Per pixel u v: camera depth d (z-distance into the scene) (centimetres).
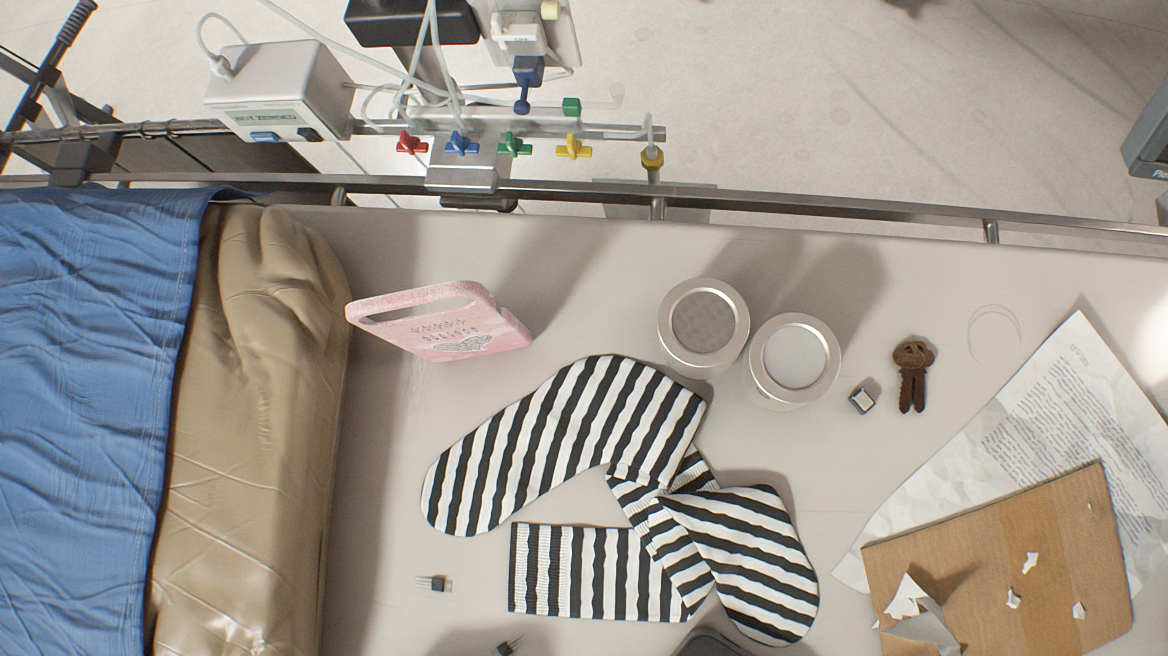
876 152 140.3
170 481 41.2
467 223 53.9
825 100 144.5
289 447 42.0
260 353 44.1
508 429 48.7
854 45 148.5
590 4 155.4
